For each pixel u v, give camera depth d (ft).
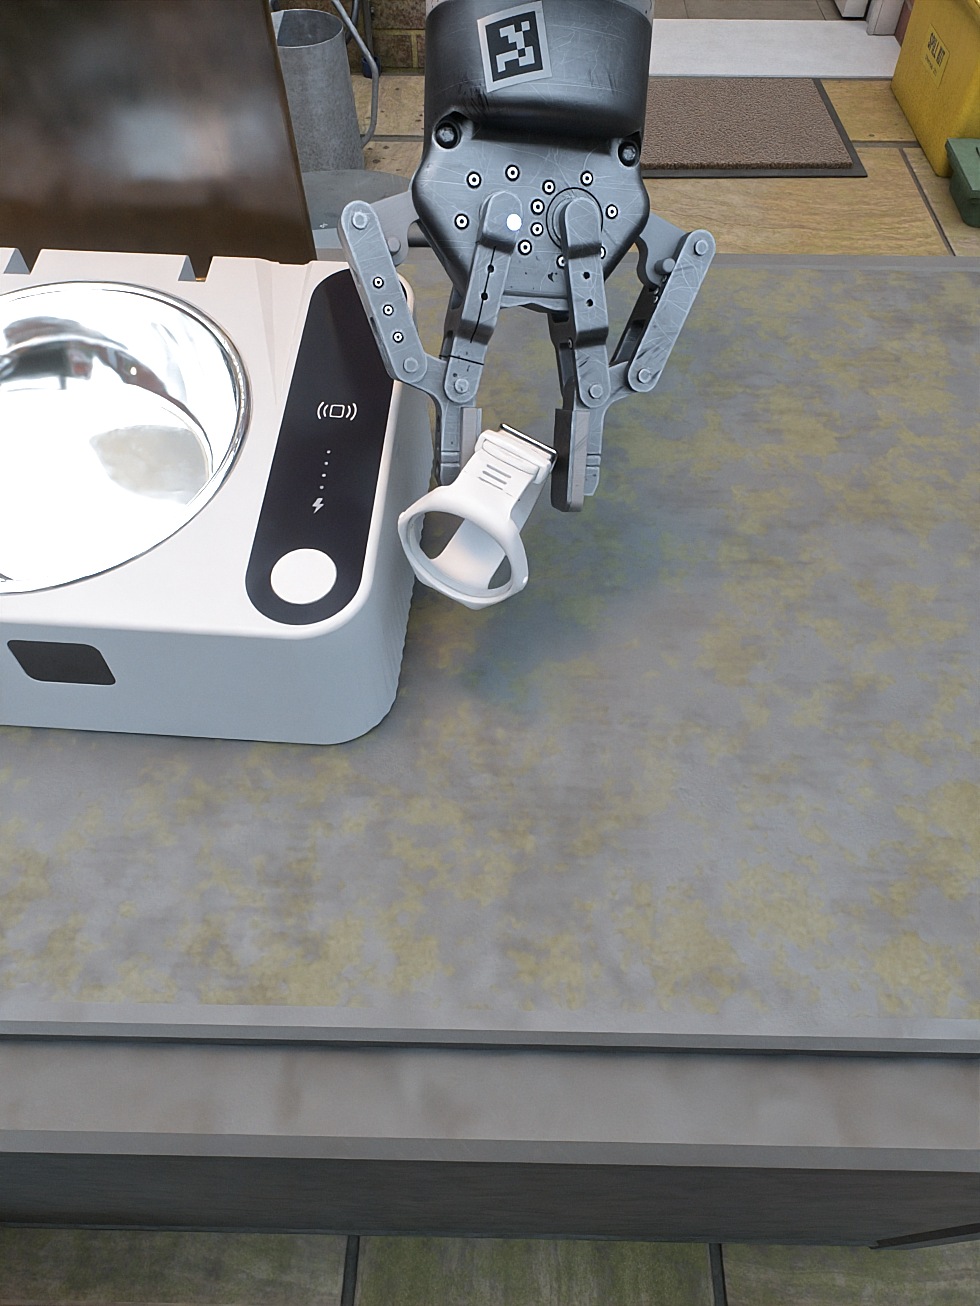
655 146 5.925
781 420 1.646
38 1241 2.480
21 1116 1.031
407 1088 1.049
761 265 1.934
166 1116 1.031
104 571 1.100
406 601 1.355
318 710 1.180
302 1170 1.343
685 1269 2.448
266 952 1.087
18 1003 1.052
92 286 1.331
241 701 1.175
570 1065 1.064
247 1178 1.443
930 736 1.263
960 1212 1.691
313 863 1.152
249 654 1.093
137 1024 1.040
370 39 6.443
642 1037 1.036
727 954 1.087
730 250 5.317
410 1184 1.472
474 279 1.006
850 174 5.793
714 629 1.370
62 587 1.093
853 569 1.440
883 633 1.366
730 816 1.191
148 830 1.178
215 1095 1.044
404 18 6.418
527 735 1.262
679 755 1.244
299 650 1.081
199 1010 1.048
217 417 1.357
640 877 1.143
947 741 1.258
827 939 1.098
